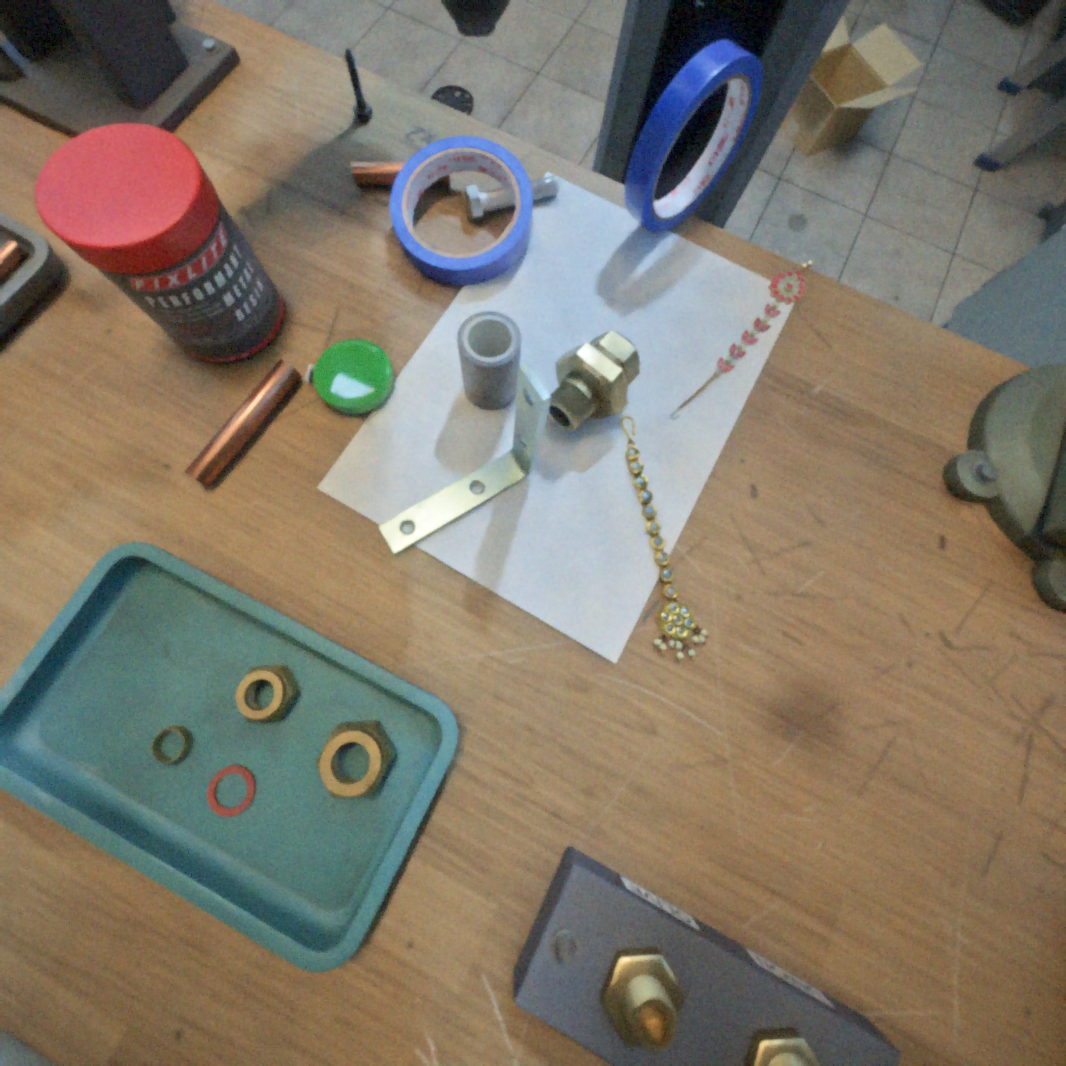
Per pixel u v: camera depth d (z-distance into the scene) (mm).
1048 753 266
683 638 270
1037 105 1643
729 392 313
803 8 572
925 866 250
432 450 294
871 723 266
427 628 269
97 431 290
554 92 1563
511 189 323
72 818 220
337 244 331
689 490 294
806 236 1458
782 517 295
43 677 243
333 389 287
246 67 368
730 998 213
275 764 245
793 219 1472
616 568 280
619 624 272
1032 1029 234
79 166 221
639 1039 191
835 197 1502
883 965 238
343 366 291
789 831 251
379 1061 220
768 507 296
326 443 294
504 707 260
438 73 1562
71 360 301
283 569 274
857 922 242
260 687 254
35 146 341
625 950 214
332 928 226
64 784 233
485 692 262
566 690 264
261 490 285
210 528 278
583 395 269
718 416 308
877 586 286
